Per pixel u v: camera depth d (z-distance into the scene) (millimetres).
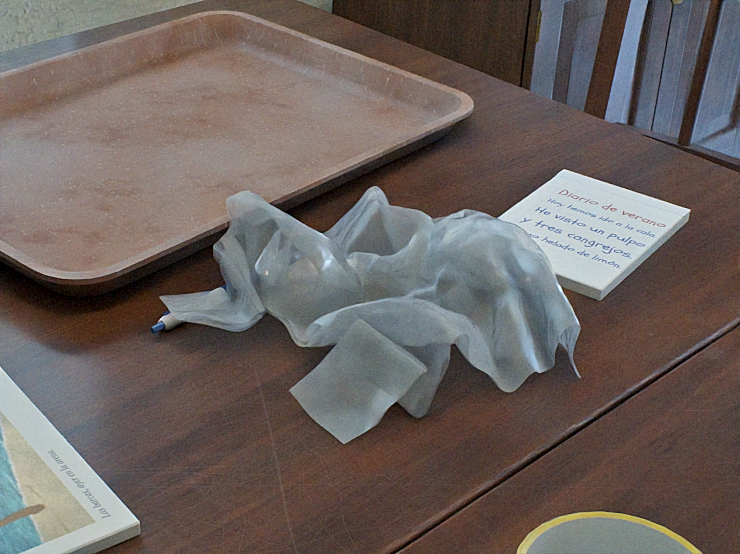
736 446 768
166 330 841
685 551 550
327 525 691
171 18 1323
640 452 758
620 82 1496
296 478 723
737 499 727
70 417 759
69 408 766
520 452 753
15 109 1107
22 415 743
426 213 995
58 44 1247
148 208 972
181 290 883
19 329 833
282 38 1229
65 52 1231
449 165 1068
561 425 776
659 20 2336
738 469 750
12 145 1051
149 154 1049
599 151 1105
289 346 833
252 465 730
